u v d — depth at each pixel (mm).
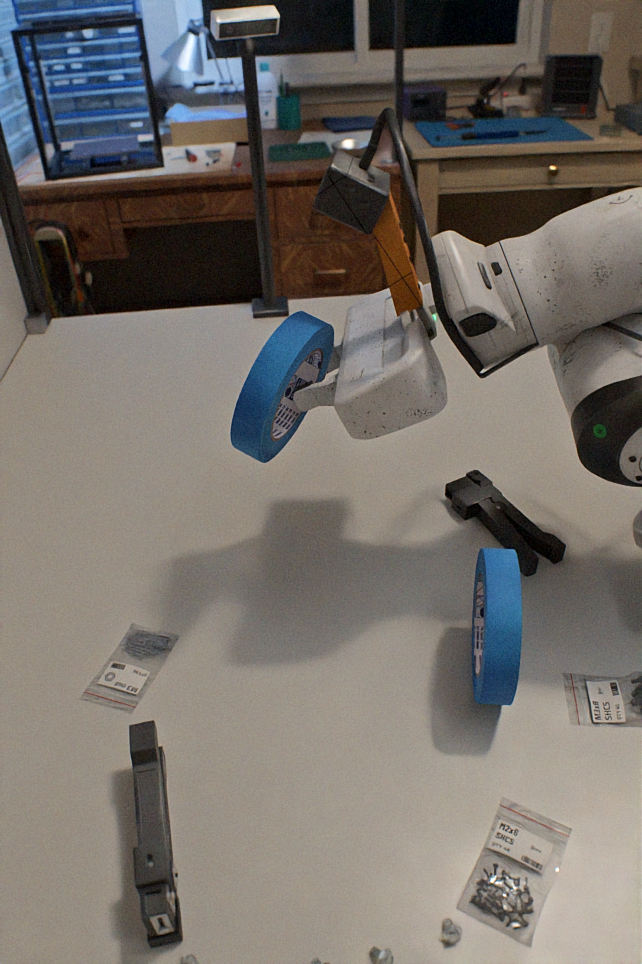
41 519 795
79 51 2113
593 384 530
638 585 675
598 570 693
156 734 526
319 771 539
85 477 855
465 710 576
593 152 1979
